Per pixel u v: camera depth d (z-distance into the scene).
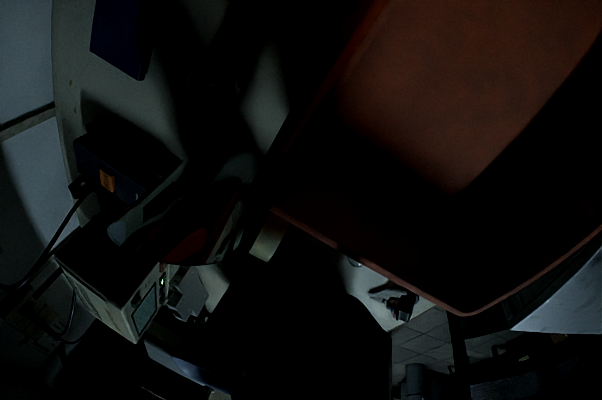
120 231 0.108
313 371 0.083
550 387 0.677
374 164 0.188
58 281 0.406
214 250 0.137
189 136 0.222
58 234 0.226
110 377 0.571
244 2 0.140
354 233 0.159
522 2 0.097
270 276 0.312
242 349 0.102
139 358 0.648
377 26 0.134
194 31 0.166
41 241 0.326
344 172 0.198
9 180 0.225
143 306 0.309
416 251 0.181
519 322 0.242
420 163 0.177
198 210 0.138
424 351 1.865
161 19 0.154
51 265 0.371
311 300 0.297
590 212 0.098
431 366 2.038
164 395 0.599
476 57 0.126
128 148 0.226
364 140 0.180
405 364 2.097
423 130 0.163
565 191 0.122
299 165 0.181
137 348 0.668
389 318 0.307
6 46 0.149
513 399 0.802
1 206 0.222
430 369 2.087
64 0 0.165
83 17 0.173
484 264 0.168
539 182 0.147
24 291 0.285
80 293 0.264
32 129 0.237
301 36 0.153
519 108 0.132
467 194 0.179
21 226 0.270
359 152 0.186
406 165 0.181
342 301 0.149
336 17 0.141
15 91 0.187
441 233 0.206
